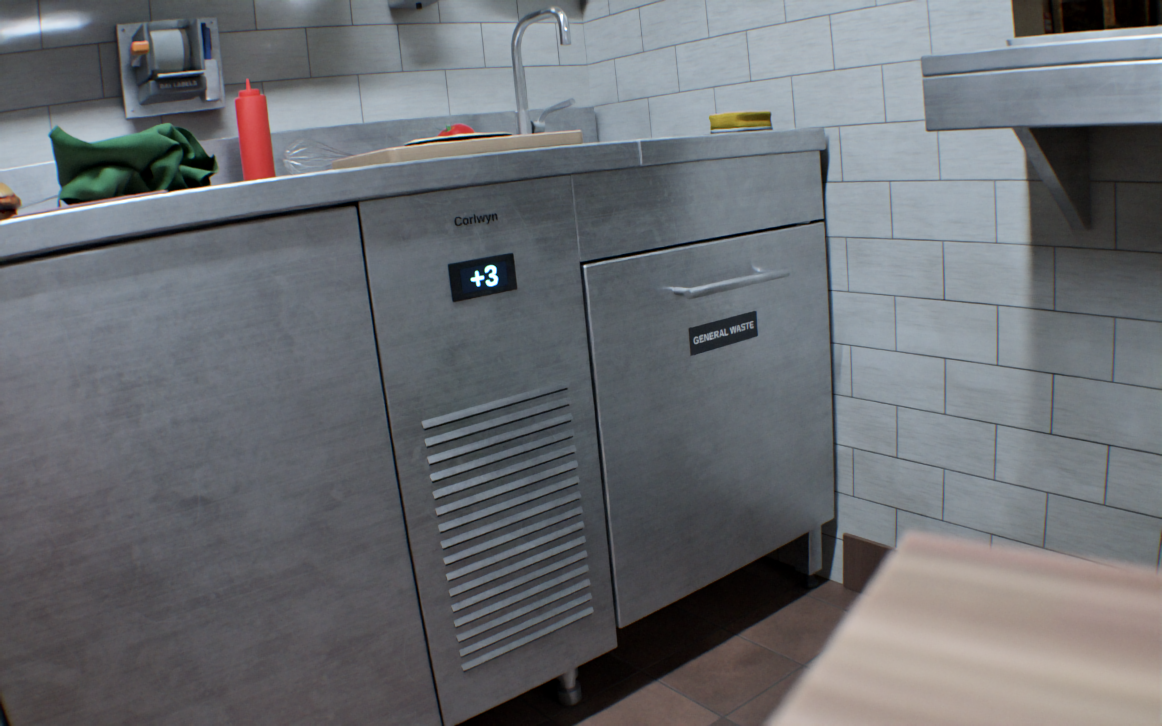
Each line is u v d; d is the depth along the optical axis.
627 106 1.934
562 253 1.222
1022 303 1.296
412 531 1.132
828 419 1.631
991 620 0.113
